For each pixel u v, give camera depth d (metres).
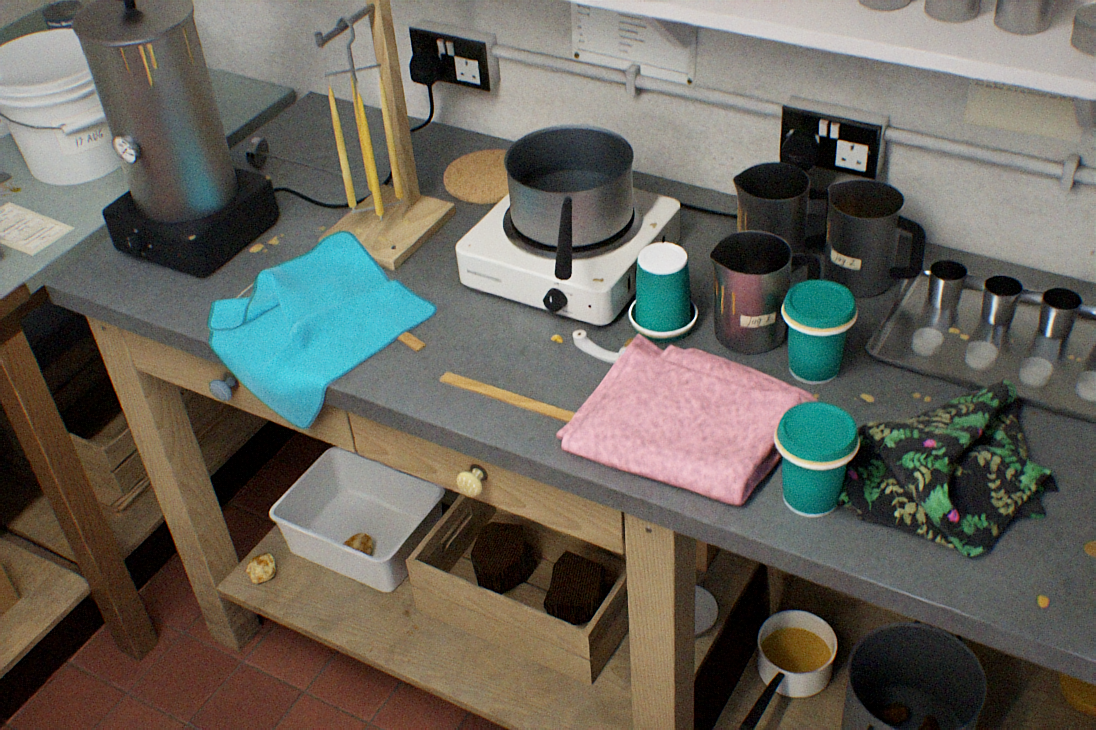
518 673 2.163
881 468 1.481
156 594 2.599
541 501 1.664
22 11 2.501
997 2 1.502
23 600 2.346
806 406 1.445
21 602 2.342
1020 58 1.451
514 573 2.256
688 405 1.577
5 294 1.894
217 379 1.841
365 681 2.408
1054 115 1.654
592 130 1.828
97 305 1.866
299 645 2.481
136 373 2.000
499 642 2.203
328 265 1.900
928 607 1.372
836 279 1.771
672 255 1.681
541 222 1.743
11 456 2.595
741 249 1.695
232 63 2.393
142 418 2.078
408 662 2.193
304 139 2.193
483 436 1.601
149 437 2.107
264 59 2.342
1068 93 1.422
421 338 1.758
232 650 2.480
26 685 2.443
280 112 2.324
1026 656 1.343
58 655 2.498
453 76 2.080
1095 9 1.461
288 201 2.044
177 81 1.750
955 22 1.527
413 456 1.750
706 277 1.829
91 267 1.932
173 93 1.755
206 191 1.865
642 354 1.654
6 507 2.532
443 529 2.258
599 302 1.717
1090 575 1.381
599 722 2.081
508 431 1.605
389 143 1.854
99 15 1.729
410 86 2.199
